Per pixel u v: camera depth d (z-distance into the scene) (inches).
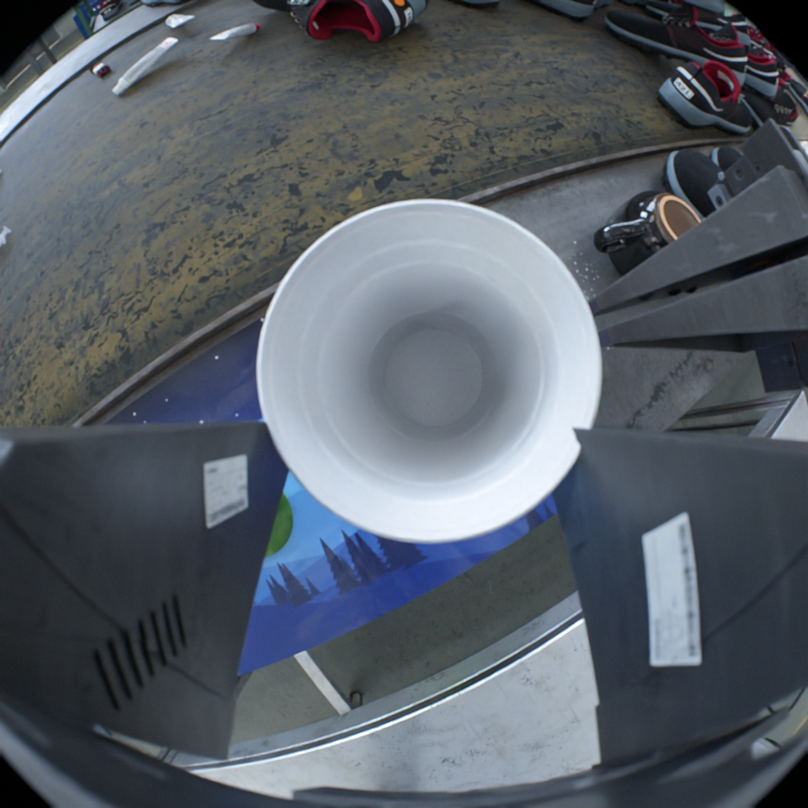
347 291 4.44
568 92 15.28
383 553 12.91
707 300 3.79
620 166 14.93
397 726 10.99
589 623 2.80
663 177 14.15
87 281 13.10
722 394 45.81
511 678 11.35
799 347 3.99
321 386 4.67
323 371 4.73
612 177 14.81
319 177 13.96
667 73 16.60
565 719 11.27
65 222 13.24
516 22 15.88
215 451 2.57
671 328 4.19
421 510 4.04
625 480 2.54
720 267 3.65
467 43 15.28
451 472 4.94
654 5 15.87
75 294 13.02
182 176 13.70
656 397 13.97
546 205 14.38
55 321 12.87
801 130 19.43
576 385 3.68
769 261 3.86
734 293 3.51
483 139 14.54
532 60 15.42
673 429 25.07
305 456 3.89
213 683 2.13
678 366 14.16
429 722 11.06
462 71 14.96
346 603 12.70
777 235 2.87
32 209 13.18
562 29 16.15
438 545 13.03
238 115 14.11
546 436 3.99
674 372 14.12
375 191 14.01
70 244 13.18
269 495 3.69
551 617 13.06
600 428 3.35
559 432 3.80
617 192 14.73
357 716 12.29
